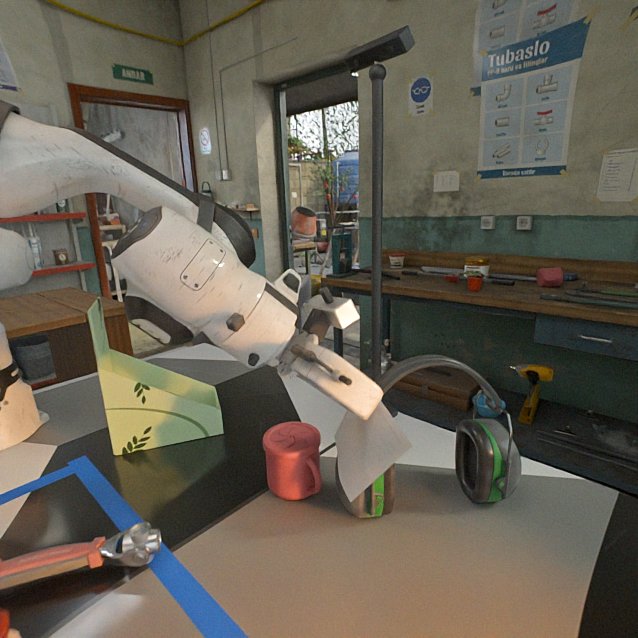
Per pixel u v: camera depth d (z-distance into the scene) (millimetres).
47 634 430
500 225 2169
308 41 2723
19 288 3014
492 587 450
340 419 811
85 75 3129
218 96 3456
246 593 457
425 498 592
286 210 3534
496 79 2021
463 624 413
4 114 397
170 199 487
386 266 2546
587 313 1447
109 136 4879
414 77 2299
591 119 1806
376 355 776
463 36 2079
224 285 397
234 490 625
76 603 454
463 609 428
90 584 475
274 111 3355
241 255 509
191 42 3541
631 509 555
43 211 2960
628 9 1701
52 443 771
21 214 446
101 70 3201
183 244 380
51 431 814
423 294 1867
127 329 1508
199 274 384
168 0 3484
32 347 2836
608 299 1540
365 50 645
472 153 2183
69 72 3054
